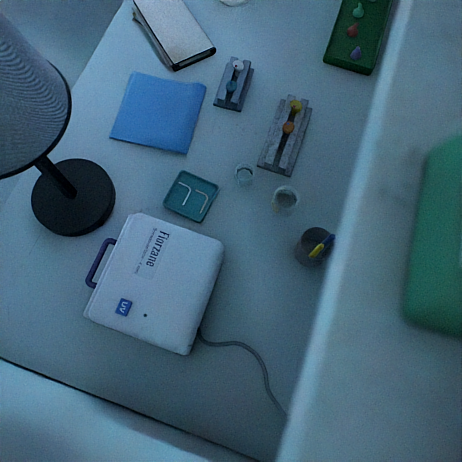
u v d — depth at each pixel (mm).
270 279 604
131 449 388
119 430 436
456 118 142
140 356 562
